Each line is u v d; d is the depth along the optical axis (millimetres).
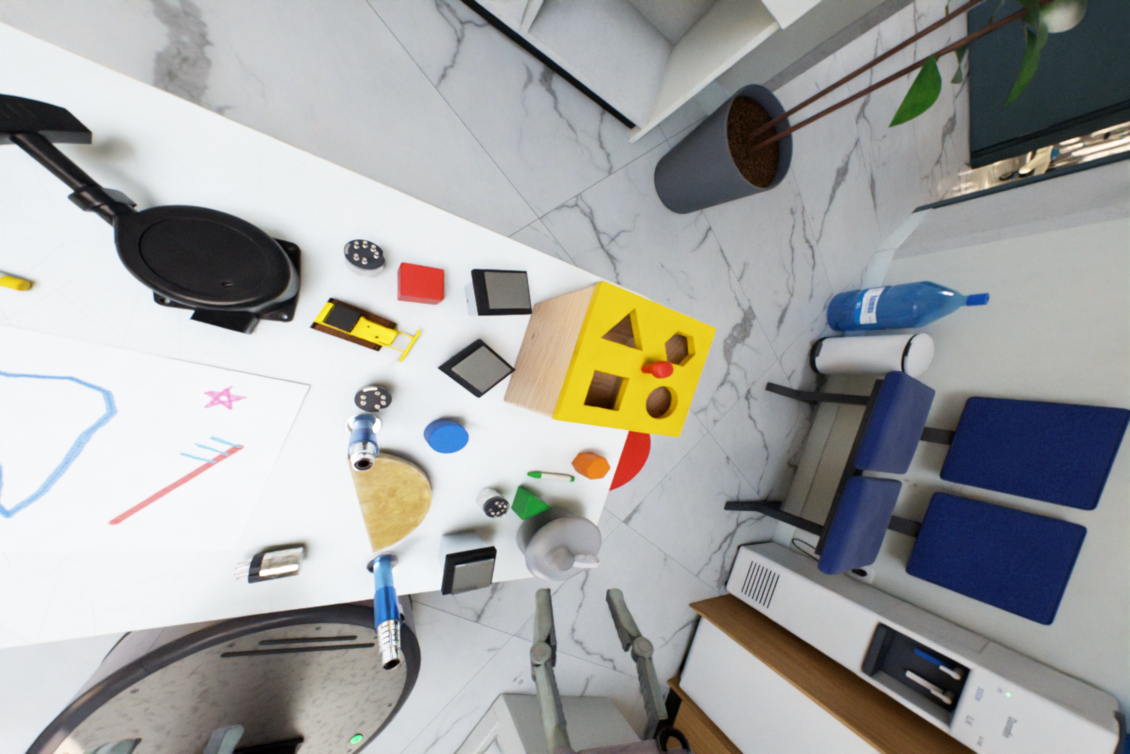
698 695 1504
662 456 1317
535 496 430
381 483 332
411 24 701
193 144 252
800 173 1406
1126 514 1083
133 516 273
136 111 237
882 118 1630
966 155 2192
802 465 1849
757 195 1304
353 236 309
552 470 463
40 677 617
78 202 203
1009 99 594
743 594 1621
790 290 1525
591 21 801
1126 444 1113
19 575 250
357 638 623
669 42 911
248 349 288
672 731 188
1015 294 1391
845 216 1632
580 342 293
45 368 238
